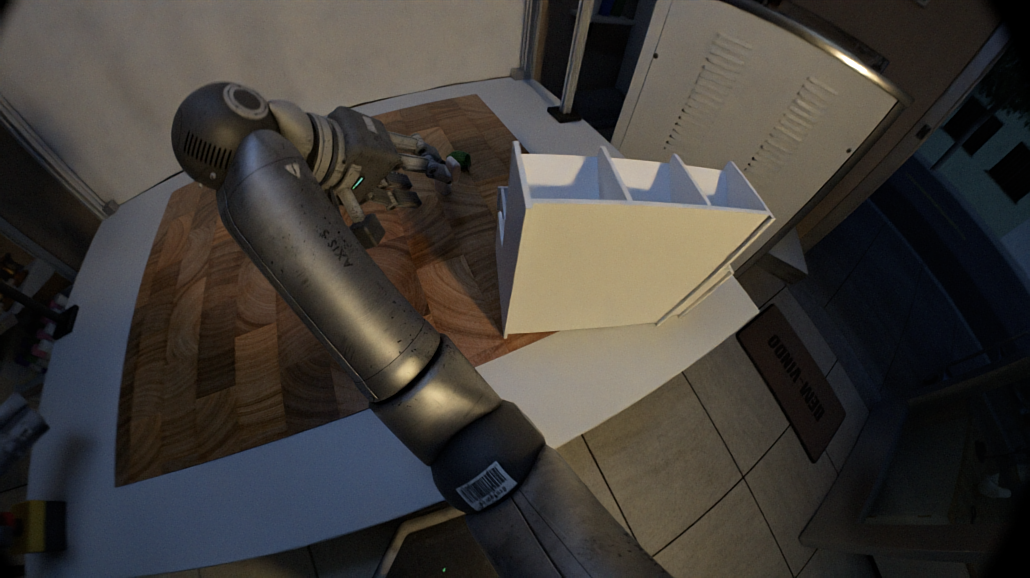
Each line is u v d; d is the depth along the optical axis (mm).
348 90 594
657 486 841
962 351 1088
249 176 135
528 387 315
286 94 524
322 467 257
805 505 752
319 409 285
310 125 184
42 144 247
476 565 537
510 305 269
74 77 234
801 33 361
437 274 382
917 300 1335
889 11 444
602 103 1217
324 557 679
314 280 157
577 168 214
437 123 576
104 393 249
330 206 176
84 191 362
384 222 426
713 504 796
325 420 280
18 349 591
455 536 570
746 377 1044
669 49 531
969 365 1018
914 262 1580
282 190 146
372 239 248
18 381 522
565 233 194
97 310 313
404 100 639
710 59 503
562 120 595
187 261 375
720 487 825
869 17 517
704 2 420
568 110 602
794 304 1249
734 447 898
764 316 1190
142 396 258
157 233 405
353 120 219
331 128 205
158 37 298
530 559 133
